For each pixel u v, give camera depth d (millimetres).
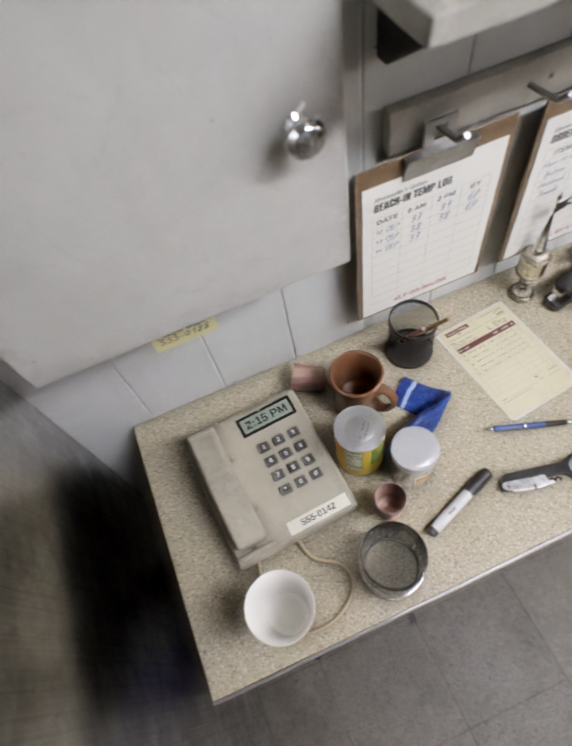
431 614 1537
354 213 727
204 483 806
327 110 406
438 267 842
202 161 399
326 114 409
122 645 720
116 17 302
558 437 826
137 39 315
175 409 938
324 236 518
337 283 839
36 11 285
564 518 763
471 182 710
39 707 487
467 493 782
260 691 1490
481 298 979
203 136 383
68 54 307
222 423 845
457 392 887
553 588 1531
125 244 432
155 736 700
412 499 805
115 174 379
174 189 409
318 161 442
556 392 863
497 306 963
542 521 765
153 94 345
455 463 825
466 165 680
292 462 808
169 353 812
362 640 1524
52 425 813
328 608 741
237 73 356
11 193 360
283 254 515
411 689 1448
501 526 768
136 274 462
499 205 843
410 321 972
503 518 774
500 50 607
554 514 767
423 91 610
